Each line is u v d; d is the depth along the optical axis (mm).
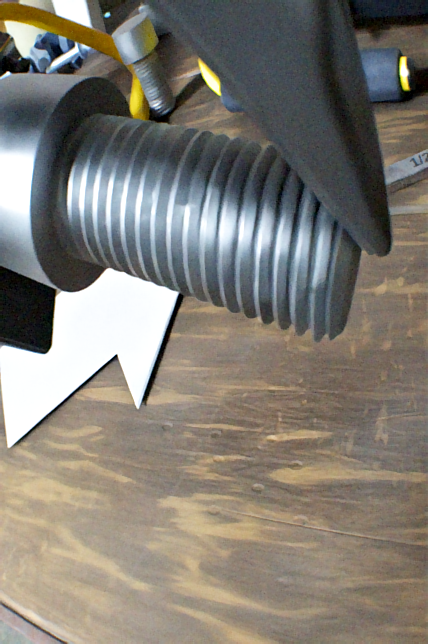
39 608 165
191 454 180
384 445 150
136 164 65
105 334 236
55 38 584
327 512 146
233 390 189
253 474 165
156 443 190
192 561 155
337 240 55
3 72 892
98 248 73
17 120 68
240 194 61
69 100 69
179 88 386
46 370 241
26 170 65
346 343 179
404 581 122
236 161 61
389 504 138
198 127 329
